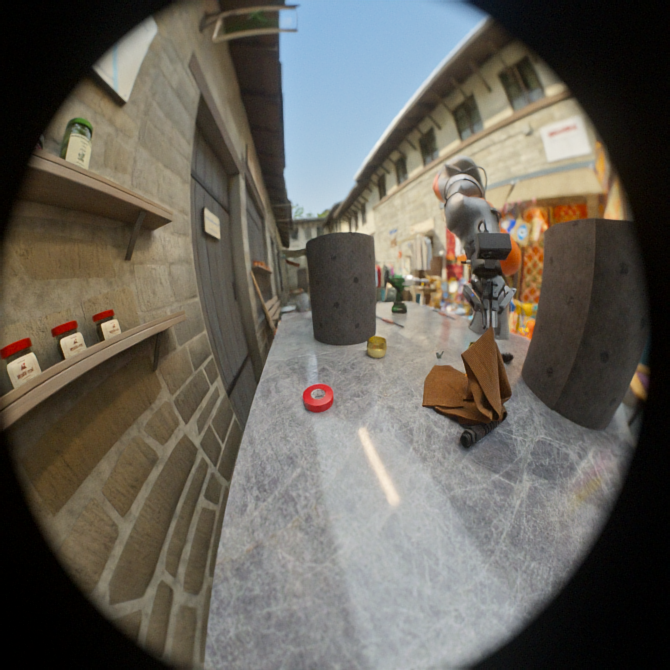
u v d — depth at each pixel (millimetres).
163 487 213
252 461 209
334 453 221
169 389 356
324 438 251
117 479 103
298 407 329
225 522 116
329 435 256
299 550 99
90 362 90
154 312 325
